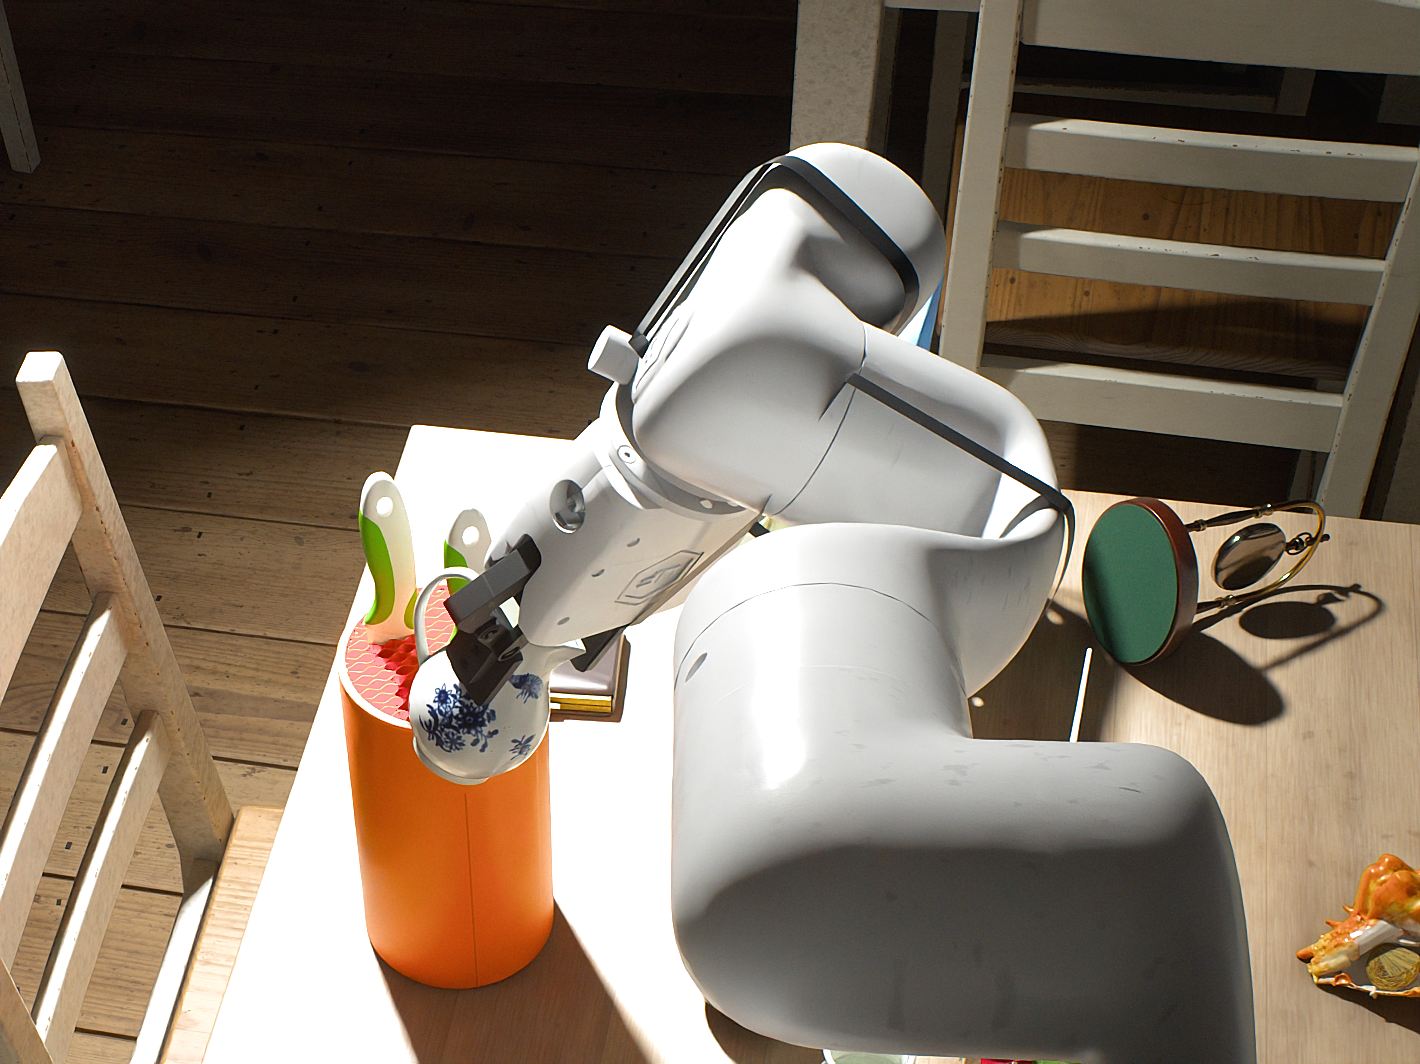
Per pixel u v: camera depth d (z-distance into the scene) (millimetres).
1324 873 1470
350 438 2941
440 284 3119
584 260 3127
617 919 1494
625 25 3468
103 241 3242
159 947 2459
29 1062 1615
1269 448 2790
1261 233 2330
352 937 1502
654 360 881
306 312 3108
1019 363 2271
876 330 888
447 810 1356
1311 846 1484
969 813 652
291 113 3398
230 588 2789
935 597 756
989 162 2076
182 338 3093
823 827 655
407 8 3547
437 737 1164
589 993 1459
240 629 2746
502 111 3357
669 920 1490
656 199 3196
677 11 3479
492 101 3374
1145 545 1539
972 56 3330
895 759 668
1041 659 1602
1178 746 1544
